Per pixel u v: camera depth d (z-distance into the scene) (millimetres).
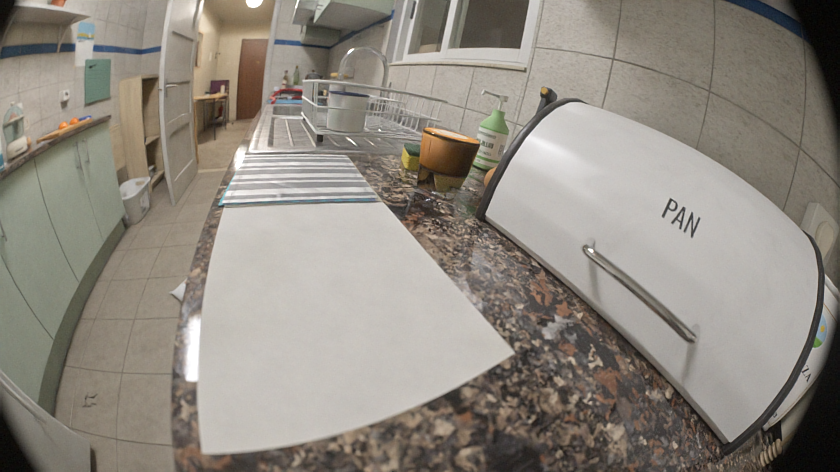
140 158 1468
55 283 337
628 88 296
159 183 1860
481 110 644
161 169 1922
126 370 496
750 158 110
